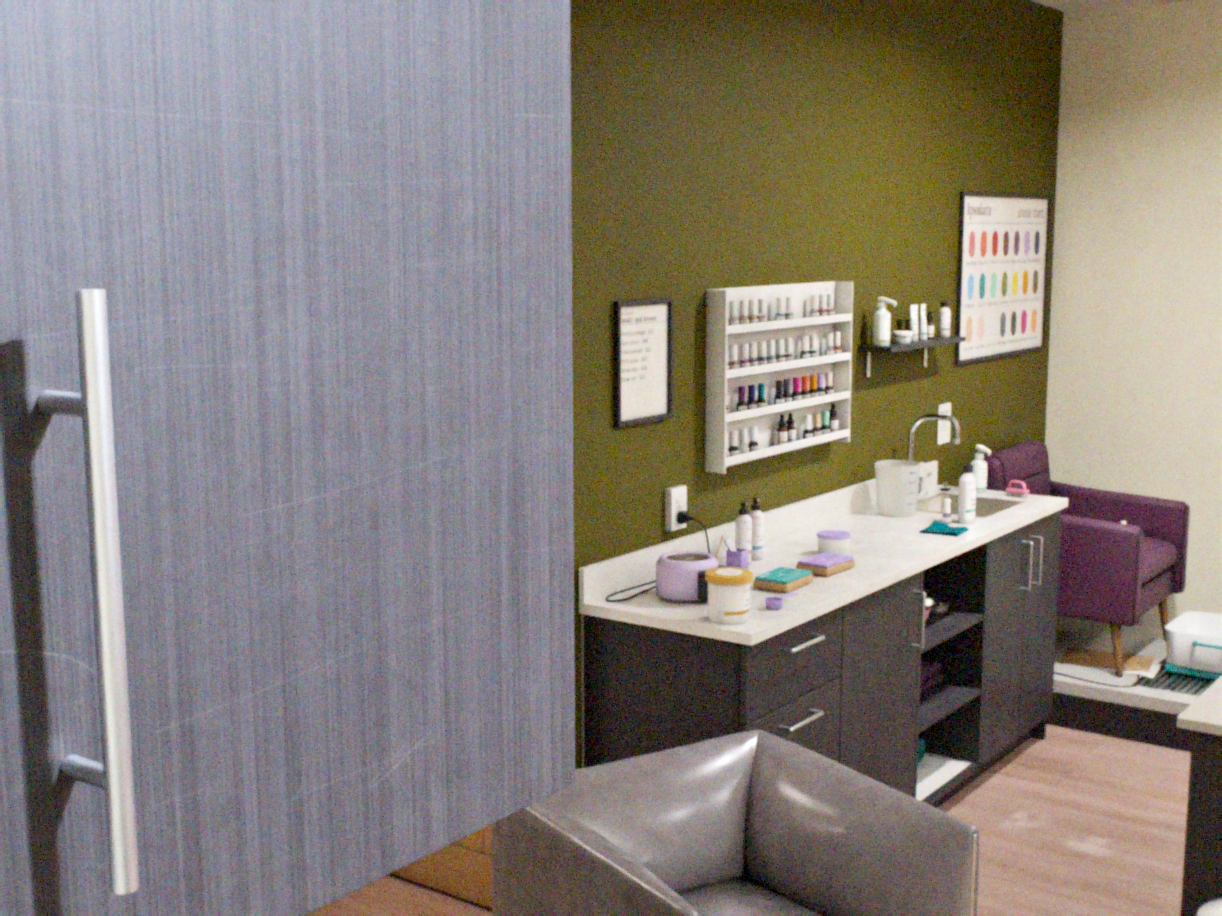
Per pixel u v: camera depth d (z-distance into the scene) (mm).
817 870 2994
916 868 2856
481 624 863
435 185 798
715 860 3123
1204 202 5994
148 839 684
